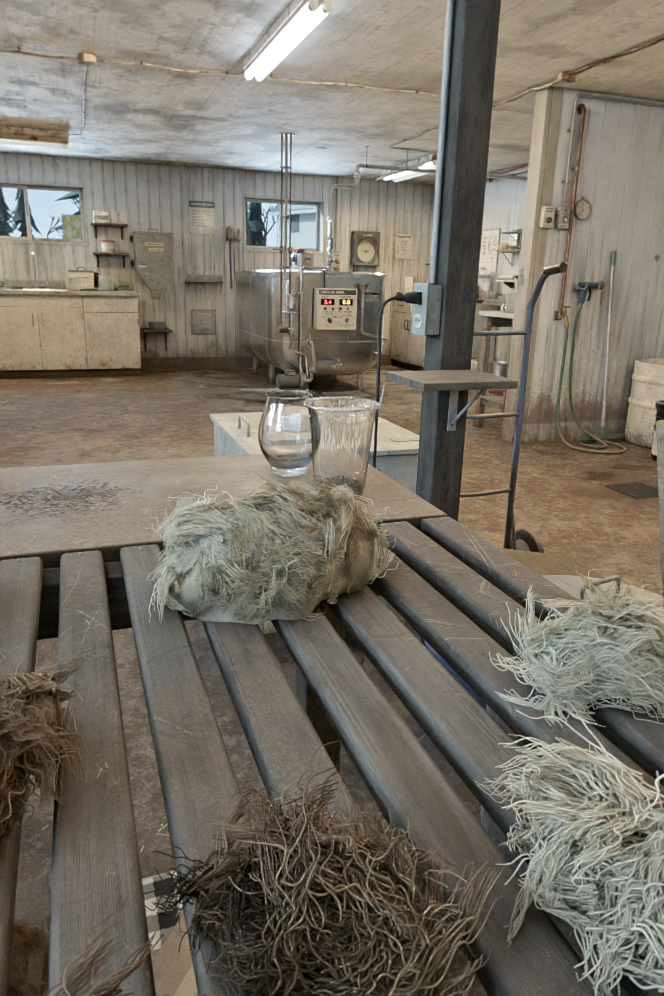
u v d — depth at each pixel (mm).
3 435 4886
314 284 6489
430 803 379
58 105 5201
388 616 589
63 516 810
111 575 705
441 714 457
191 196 8042
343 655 526
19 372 7472
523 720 459
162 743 423
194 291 8347
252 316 7268
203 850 344
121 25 3490
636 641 461
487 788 361
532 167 4573
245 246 8496
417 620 597
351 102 4903
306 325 6575
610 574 2789
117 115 5481
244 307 7574
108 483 941
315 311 6487
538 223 4612
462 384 1544
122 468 1015
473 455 4648
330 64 4042
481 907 276
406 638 553
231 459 1080
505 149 6495
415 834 359
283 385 6502
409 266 9130
